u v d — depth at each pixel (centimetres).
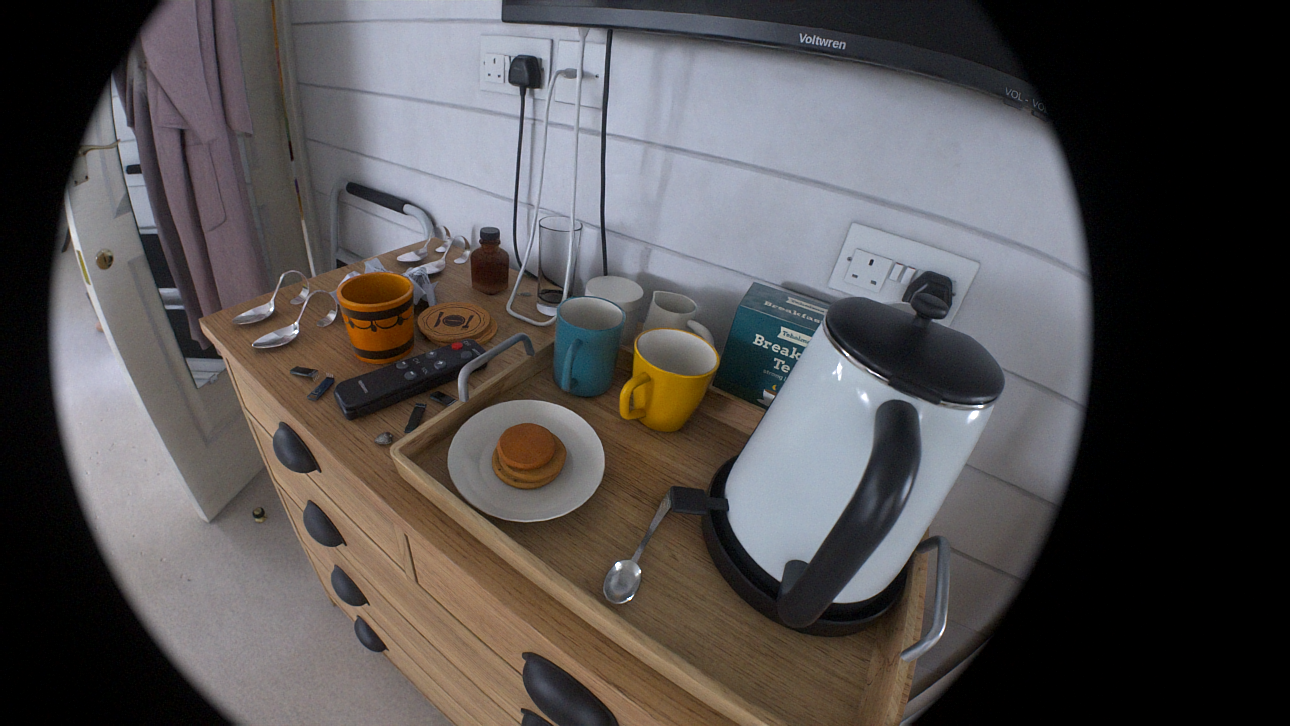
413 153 90.7
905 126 43.9
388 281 58.2
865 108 45.5
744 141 54.5
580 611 31.4
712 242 62.0
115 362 165.0
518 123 73.0
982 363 25.1
